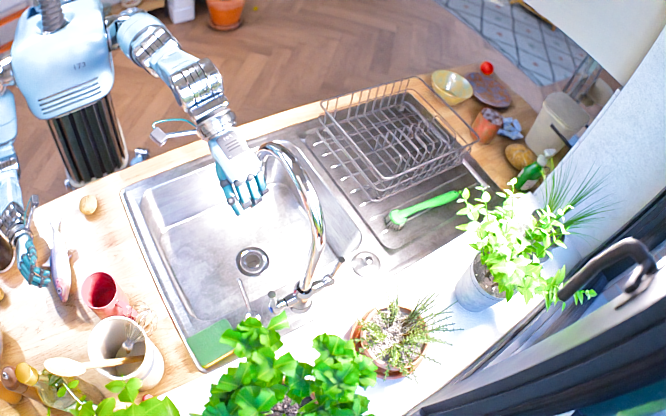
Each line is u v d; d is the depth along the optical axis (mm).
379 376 613
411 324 630
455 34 3454
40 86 829
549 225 630
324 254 1132
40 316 718
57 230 827
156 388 705
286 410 509
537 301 767
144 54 750
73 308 749
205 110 568
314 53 2849
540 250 623
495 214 630
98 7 878
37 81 810
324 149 1117
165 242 1063
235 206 595
